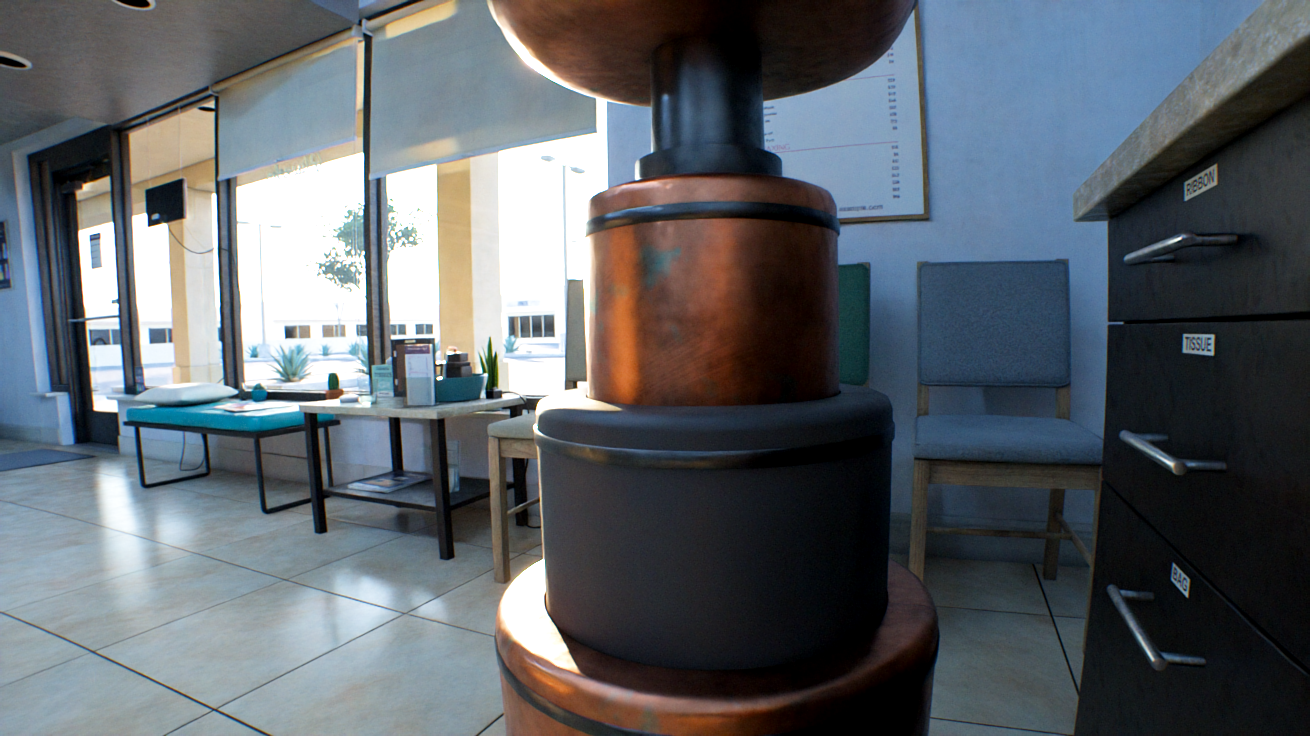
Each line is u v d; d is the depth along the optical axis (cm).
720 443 41.1
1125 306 66.3
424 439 278.4
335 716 114.1
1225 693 38.9
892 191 192.7
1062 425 146.5
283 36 278.4
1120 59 163.2
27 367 452.3
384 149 281.1
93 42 268.0
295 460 315.3
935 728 108.5
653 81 51.9
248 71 312.6
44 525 234.4
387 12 277.0
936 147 186.6
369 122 286.3
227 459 342.1
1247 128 37.3
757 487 41.5
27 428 459.1
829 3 43.4
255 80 317.3
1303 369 31.7
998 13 174.7
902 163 190.6
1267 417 35.4
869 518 46.2
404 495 222.2
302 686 124.2
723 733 38.4
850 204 198.2
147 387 394.1
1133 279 63.1
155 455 377.5
